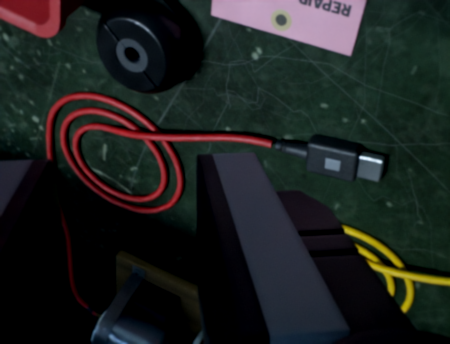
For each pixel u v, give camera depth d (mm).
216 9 206
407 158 212
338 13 188
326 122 217
